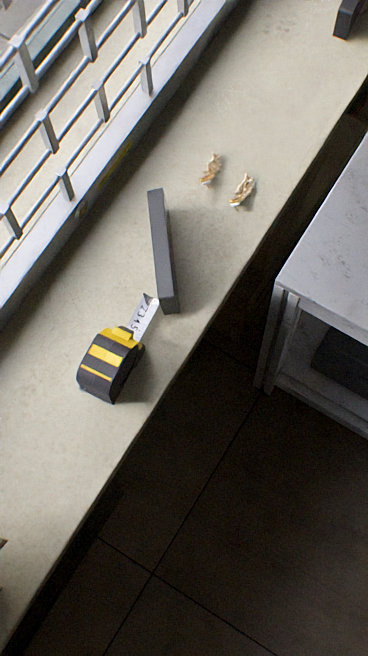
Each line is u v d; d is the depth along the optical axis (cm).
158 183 114.7
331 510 155.3
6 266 105.2
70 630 149.2
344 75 120.0
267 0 124.9
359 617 148.8
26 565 97.7
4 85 114.9
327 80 119.8
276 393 163.2
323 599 150.0
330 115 117.8
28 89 84.3
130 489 157.5
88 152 116.7
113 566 152.8
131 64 121.5
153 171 115.3
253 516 155.3
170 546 153.8
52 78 121.0
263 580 151.3
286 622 148.8
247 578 151.5
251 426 161.1
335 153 151.8
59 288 109.7
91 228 112.5
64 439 102.7
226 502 156.3
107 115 104.6
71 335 107.4
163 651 147.6
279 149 116.1
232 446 159.9
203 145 116.6
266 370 149.7
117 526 155.2
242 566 152.3
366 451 159.0
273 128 117.3
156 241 104.8
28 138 89.6
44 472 101.4
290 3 124.6
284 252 148.0
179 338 106.9
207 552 153.2
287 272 108.7
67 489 100.6
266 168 115.1
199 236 111.8
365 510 155.2
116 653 147.7
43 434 103.0
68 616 150.0
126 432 102.9
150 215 106.2
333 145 152.4
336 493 156.4
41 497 100.4
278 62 121.0
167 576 152.0
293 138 116.6
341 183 113.0
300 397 150.4
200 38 117.2
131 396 104.4
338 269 108.7
